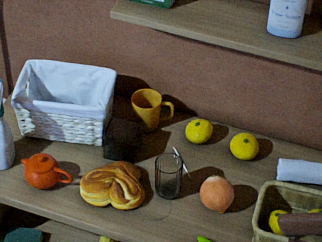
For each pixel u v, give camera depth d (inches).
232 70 76.86
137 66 81.09
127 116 82.17
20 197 73.94
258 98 78.03
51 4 79.72
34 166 73.14
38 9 80.83
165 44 77.76
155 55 79.20
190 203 73.94
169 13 68.84
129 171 74.35
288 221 34.92
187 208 73.49
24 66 78.80
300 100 76.27
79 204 73.51
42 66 79.42
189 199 74.28
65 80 79.83
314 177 74.64
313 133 78.45
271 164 77.78
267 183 72.06
